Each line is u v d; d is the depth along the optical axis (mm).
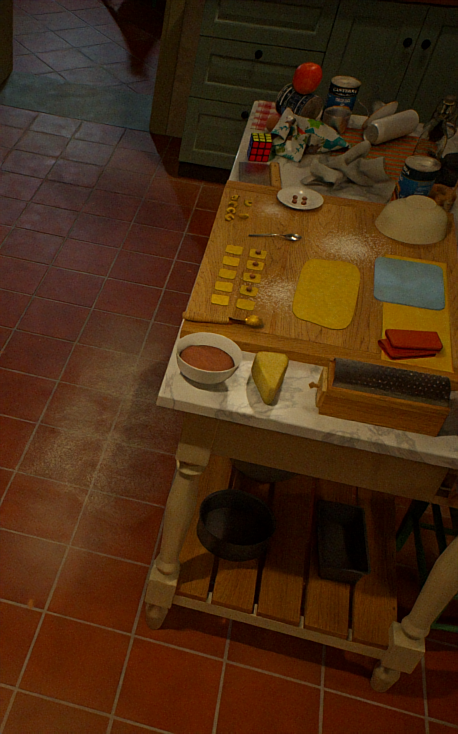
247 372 1716
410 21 3591
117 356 3176
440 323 1838
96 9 6025
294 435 1626
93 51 5460
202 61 3881
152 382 3074
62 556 2444
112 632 2264
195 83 3949
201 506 2260
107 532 2524
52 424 2868
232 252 2010
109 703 2110
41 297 3435
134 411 2947
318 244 2063
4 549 2449
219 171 4232
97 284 3531
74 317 3345
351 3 3599
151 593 2148
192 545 2250
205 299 1860
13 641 2222
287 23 3704
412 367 1719
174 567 2078
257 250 2006
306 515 2360
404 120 2532
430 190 2227
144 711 2101
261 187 2265
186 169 4268
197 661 2217
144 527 2549
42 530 2513
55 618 2284
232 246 2031
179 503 1900
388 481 1744
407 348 1733
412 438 1597
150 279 3586
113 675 2168
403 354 1727
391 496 2438
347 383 1583
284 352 1745
